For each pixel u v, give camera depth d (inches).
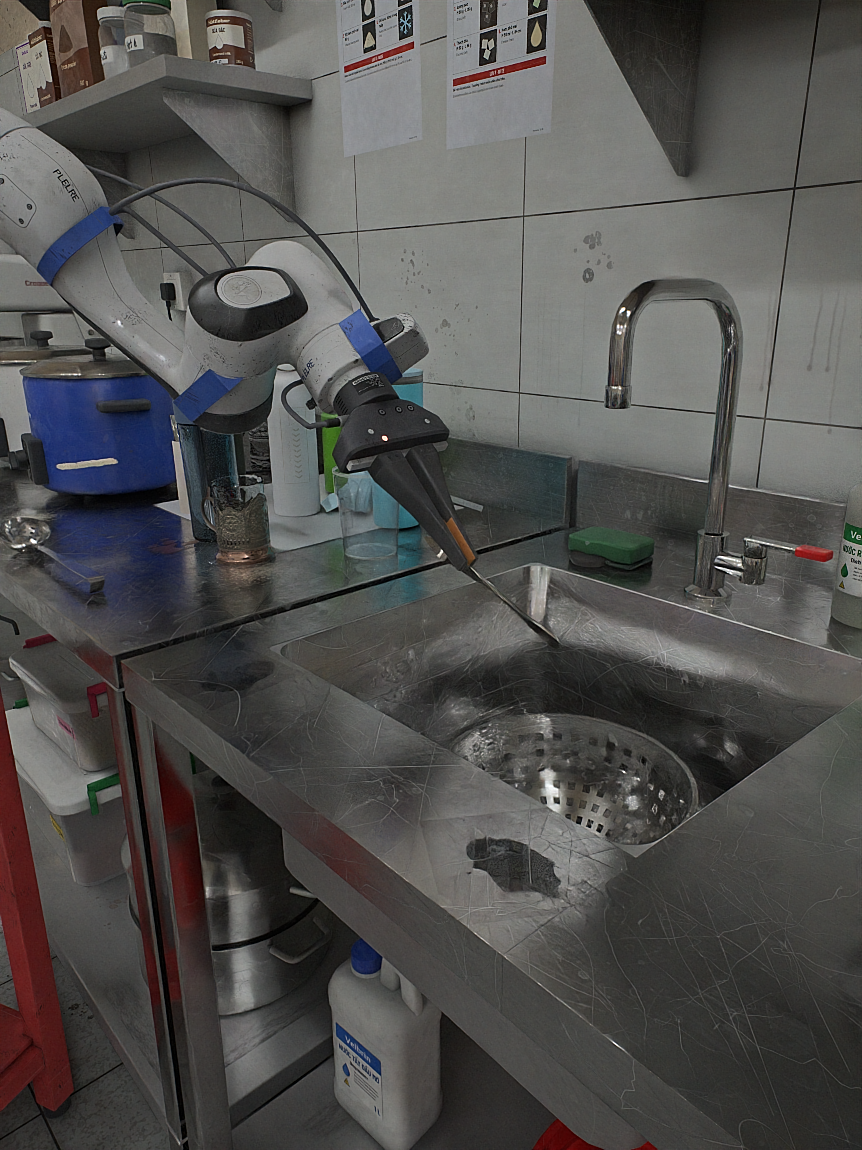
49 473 55.83
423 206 53.97
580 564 41.93
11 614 82.87
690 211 40.67
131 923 54.97
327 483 56.93
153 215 81.44
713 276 40.51
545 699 44.49
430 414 33.76
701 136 39.50
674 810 33.67
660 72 37.33
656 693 38.88
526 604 43.00
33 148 31.83
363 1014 38.88
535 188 47.13
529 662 44.12
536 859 20.68
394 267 57.31
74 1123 49.53
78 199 32.53
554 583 42.12
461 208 51.58
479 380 53.67
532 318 49.29
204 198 73.74
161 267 82.67
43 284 75.77
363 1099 40.65
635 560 41.16
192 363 33.28
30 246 32.79
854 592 33.68
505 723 37.81
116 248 34.97
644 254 42.98
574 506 50.11
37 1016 47.10
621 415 46.16
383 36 53.26
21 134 31.95
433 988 28.55
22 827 44.34
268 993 48.19
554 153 45.70
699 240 40.64
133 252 86.47
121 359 55.54
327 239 62.13
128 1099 50.81
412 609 37.81
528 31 45.24
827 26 34.74
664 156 41.06
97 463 51.44
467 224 51.50
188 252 78.02
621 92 42.03
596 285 45.50
